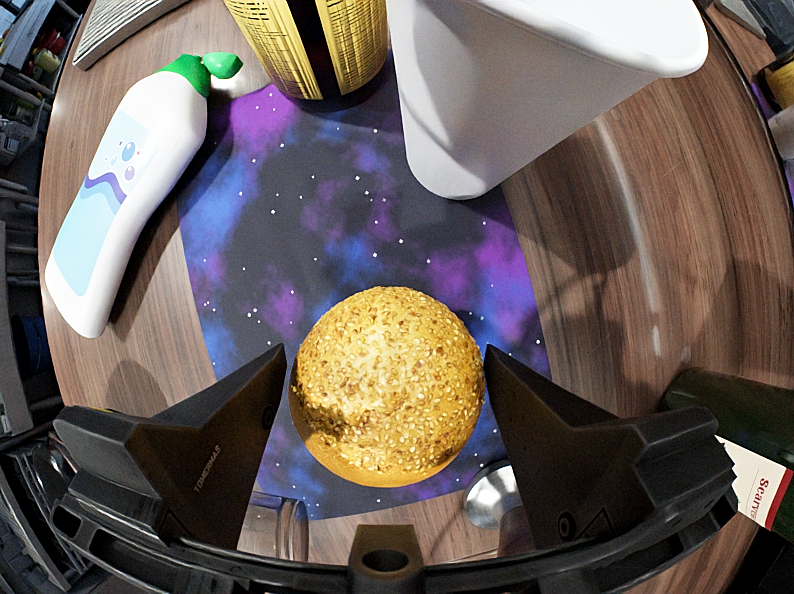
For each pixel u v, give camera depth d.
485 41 0.051
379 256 0.197
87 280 0.162
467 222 0.196
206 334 0.198
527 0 0.093
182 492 0.058
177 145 0.163
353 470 0.106
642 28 0.060
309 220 0.197
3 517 0.374
